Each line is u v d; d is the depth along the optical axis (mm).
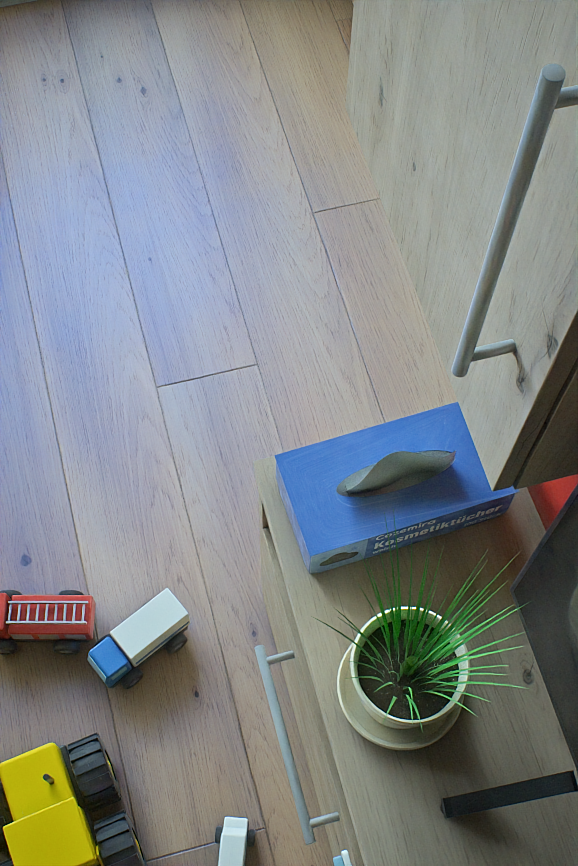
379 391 1787
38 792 1411
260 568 1652
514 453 837
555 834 1017
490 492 1095
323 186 1971
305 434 1752
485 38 689
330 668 1083
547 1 591
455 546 1141
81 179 1972
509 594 1119
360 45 978
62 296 1862
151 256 1900
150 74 2085
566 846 1012
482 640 1097
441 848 1010
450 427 1126
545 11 597
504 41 661
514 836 1015
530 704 1070
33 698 1562
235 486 1711
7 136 2014
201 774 1519
